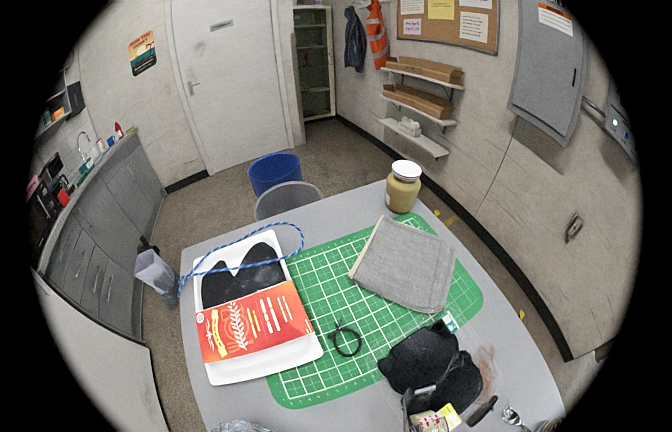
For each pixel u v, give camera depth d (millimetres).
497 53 534
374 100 1816
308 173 1784
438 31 773
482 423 90
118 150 837
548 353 429
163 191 1647
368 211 395
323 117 2748
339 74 2205
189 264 310
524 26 236
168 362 600
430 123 1294
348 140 2248
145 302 844
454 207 1360
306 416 148
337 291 278
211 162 1815
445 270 281
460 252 311
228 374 172
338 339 227
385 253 311
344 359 206
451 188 1338
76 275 265
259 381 180
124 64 594
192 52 985
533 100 436
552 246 598
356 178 1702
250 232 367
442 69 932
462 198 1260
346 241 343
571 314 386
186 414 389
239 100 1545
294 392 172
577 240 417
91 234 479
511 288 862
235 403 149
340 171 1786
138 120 1064
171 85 1079
